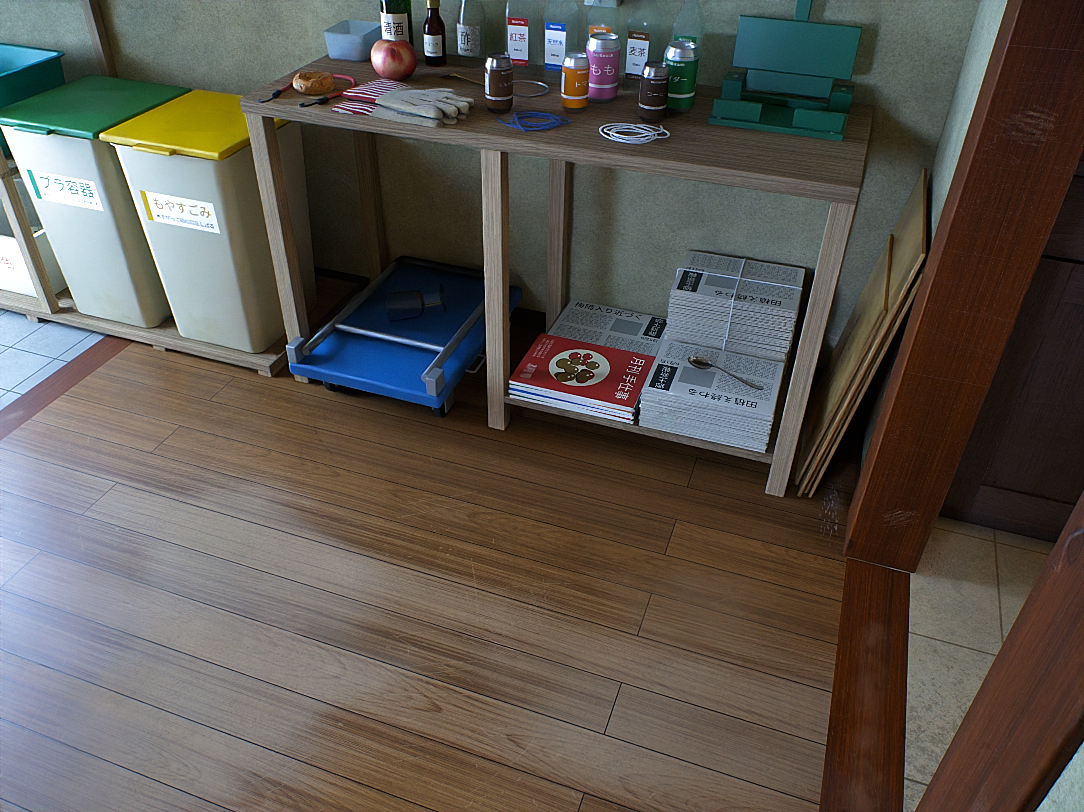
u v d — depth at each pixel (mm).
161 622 1579
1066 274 1431
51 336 2337
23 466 1911
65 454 1945
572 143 1580
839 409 1735
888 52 1714
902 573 1700
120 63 2359
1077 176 1346
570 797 1328
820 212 1939
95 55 2333
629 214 2100
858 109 1754
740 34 1709
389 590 1647
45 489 1853
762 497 1867
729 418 1812
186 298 2170
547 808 1314
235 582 1657
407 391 1924
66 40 2377
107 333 2313
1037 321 1490
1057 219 1389
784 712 1451
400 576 1675
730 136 1621
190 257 2079
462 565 1700
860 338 1740
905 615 1618
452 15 1971
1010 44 1149
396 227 2354
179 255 2087
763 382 1860
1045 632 513
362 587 1652
